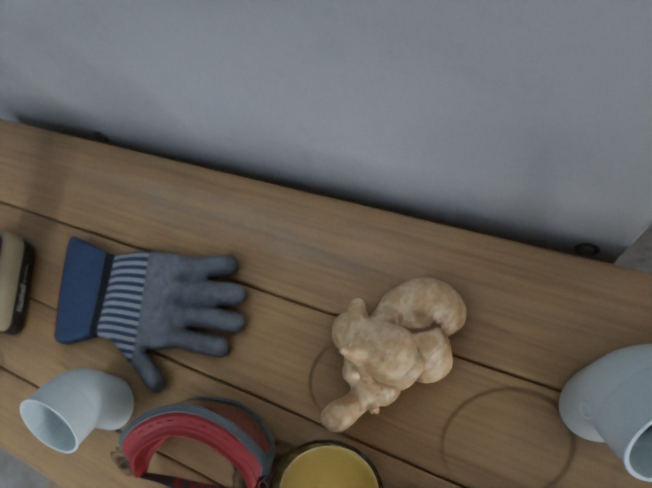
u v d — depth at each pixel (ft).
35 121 1.963
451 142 1.047
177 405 1.369
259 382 1.514
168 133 1.567
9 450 1.981
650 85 0.742
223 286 1.475
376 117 1.072
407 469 1.336
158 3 1.021
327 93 1.065
